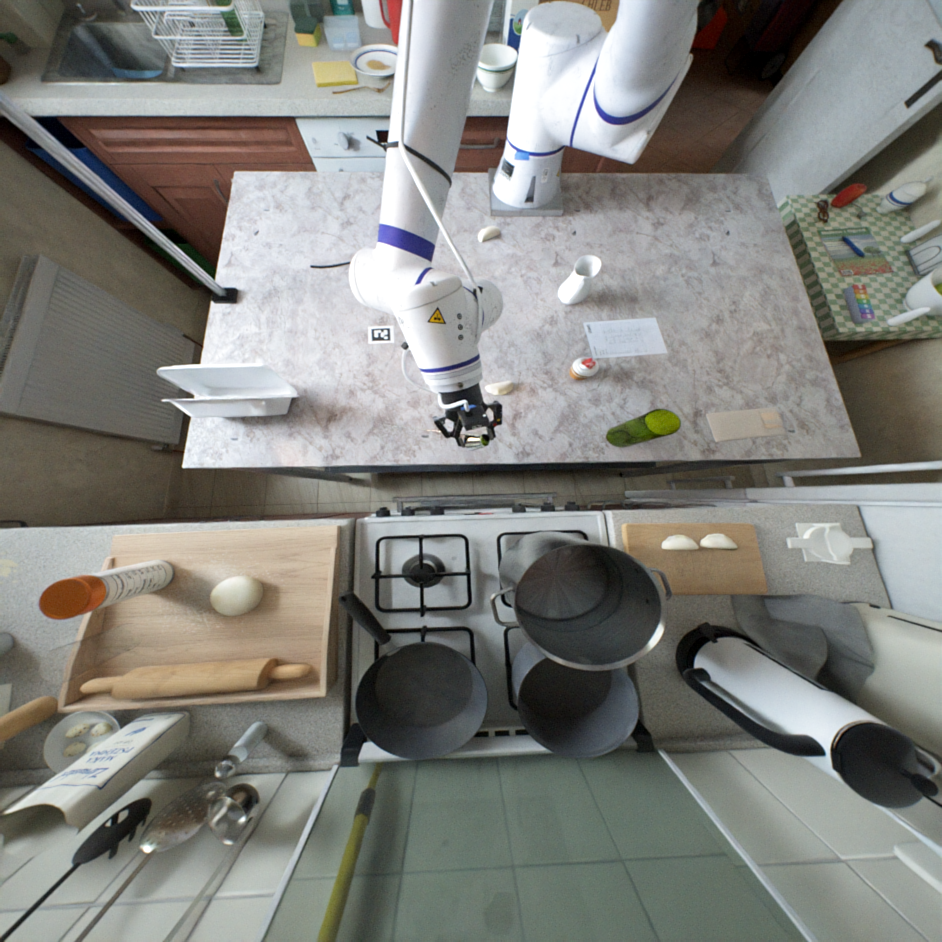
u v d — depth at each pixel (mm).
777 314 735
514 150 672
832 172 1019
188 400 555
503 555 550
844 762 331
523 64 544
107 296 1141
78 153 990
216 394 651
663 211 801
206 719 513
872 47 921
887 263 945
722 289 749
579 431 659
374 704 494
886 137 893
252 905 326
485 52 826
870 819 392
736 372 698
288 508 1477
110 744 446
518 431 657
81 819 361
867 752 330
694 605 567
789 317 734
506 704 544
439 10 245
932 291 828
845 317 902
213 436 642
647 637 392
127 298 1293
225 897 335
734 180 830
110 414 1134
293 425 651
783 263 770
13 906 331
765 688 419
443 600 581
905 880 331
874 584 581
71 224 1110
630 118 530
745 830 384
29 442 973
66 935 308
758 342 717
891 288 928
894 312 909
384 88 850
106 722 501
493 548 604
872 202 1005
